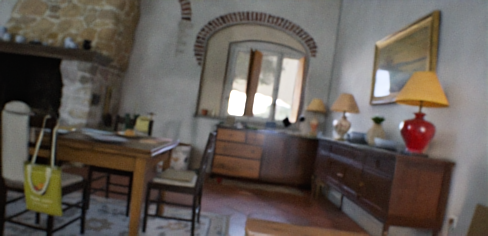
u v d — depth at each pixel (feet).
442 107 6.914
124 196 10.390
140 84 16.926
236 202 11.817
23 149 5.281
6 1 16.382
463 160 6.295
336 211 12.587
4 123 5.203
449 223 6.257
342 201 12.840
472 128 6.147
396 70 9.784
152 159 7.175
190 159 17.154
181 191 7.638
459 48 6.858
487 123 5.717
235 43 17.851
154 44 16.914
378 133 9.337
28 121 5.228
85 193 6.743
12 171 5.329
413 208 6.530
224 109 17.905
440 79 7.520
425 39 8.207
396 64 9.819
